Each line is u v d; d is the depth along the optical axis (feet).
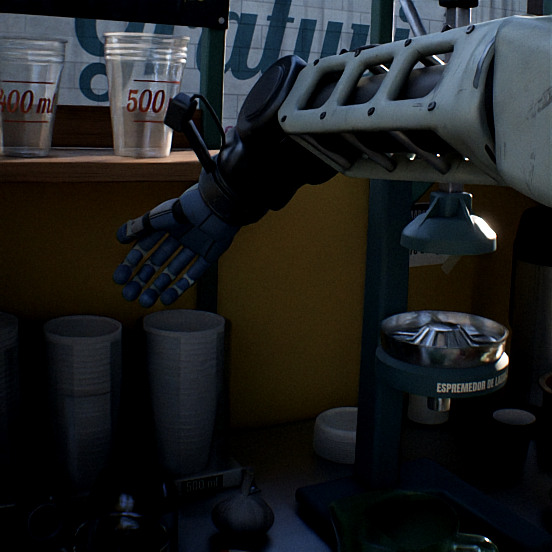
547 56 1.094
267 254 3.406
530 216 3.600
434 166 1.550
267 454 3.135
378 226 2.722
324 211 3.545
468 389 2.282
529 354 3.537
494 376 2.329
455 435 3.393
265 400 3.421
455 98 1.268
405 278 2.743
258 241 3.382
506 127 1.163
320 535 2.513
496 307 4.105
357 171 1.863
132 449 3.085
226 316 3.314
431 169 1.610
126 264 2.308
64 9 2.885
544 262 3.493
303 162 1.994
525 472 3.020
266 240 3.401
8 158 2.400
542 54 1.103
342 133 1.673
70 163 2.399
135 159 2.607
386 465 2.720
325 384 3.579
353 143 1.688
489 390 2.318
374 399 2.710
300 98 1.835
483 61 1.231
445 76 1.340
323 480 2.926
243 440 3.259
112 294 3.057
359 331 3.664
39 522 2.171
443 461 3.125
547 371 3.478
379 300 2.707
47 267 2.921
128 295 2.269
